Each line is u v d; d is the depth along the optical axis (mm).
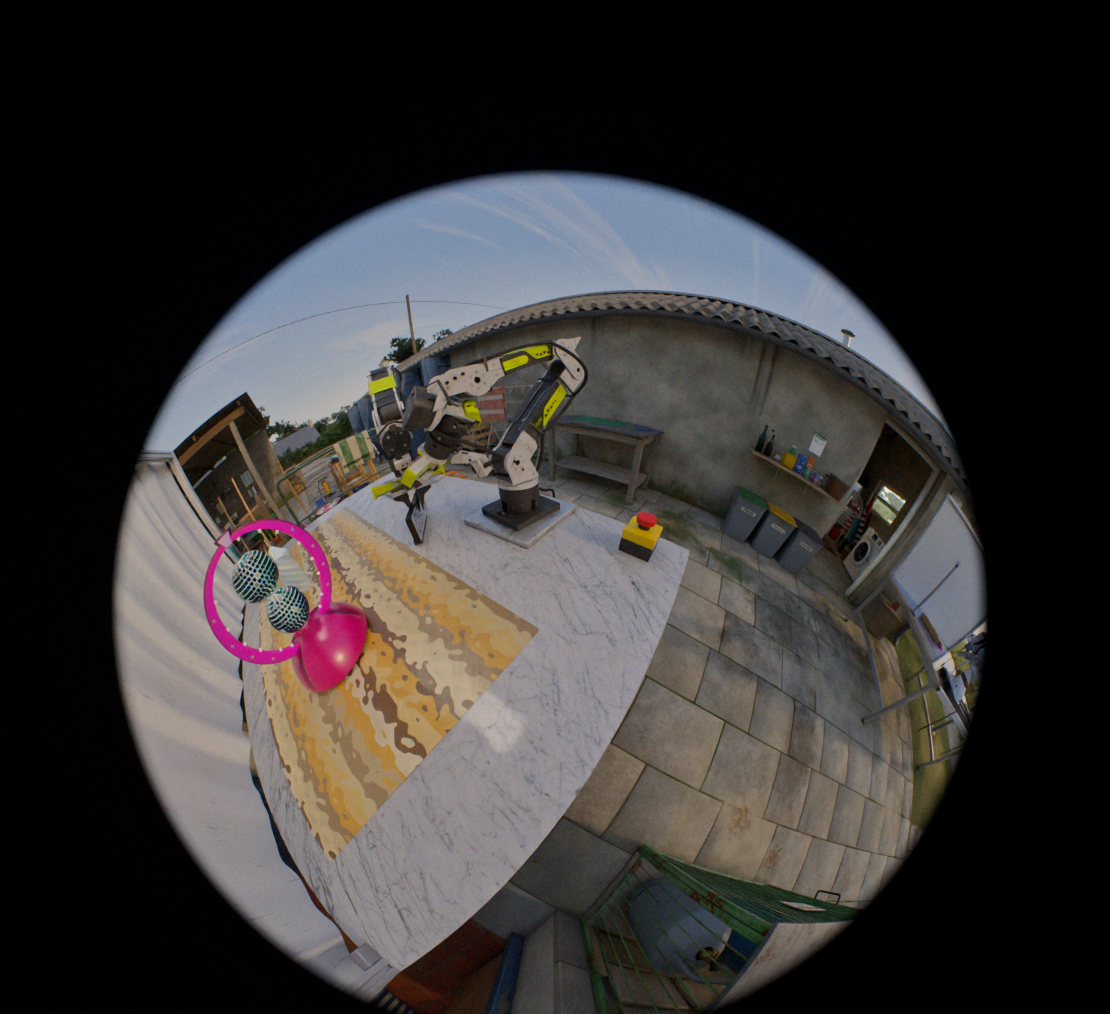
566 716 264
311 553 239
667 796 748
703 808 680
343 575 436
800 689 952
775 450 1308
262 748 170
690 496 2313
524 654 317
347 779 188
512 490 449
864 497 1582
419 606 371
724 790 712
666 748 891
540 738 247
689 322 892
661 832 645
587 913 418
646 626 342
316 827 127
